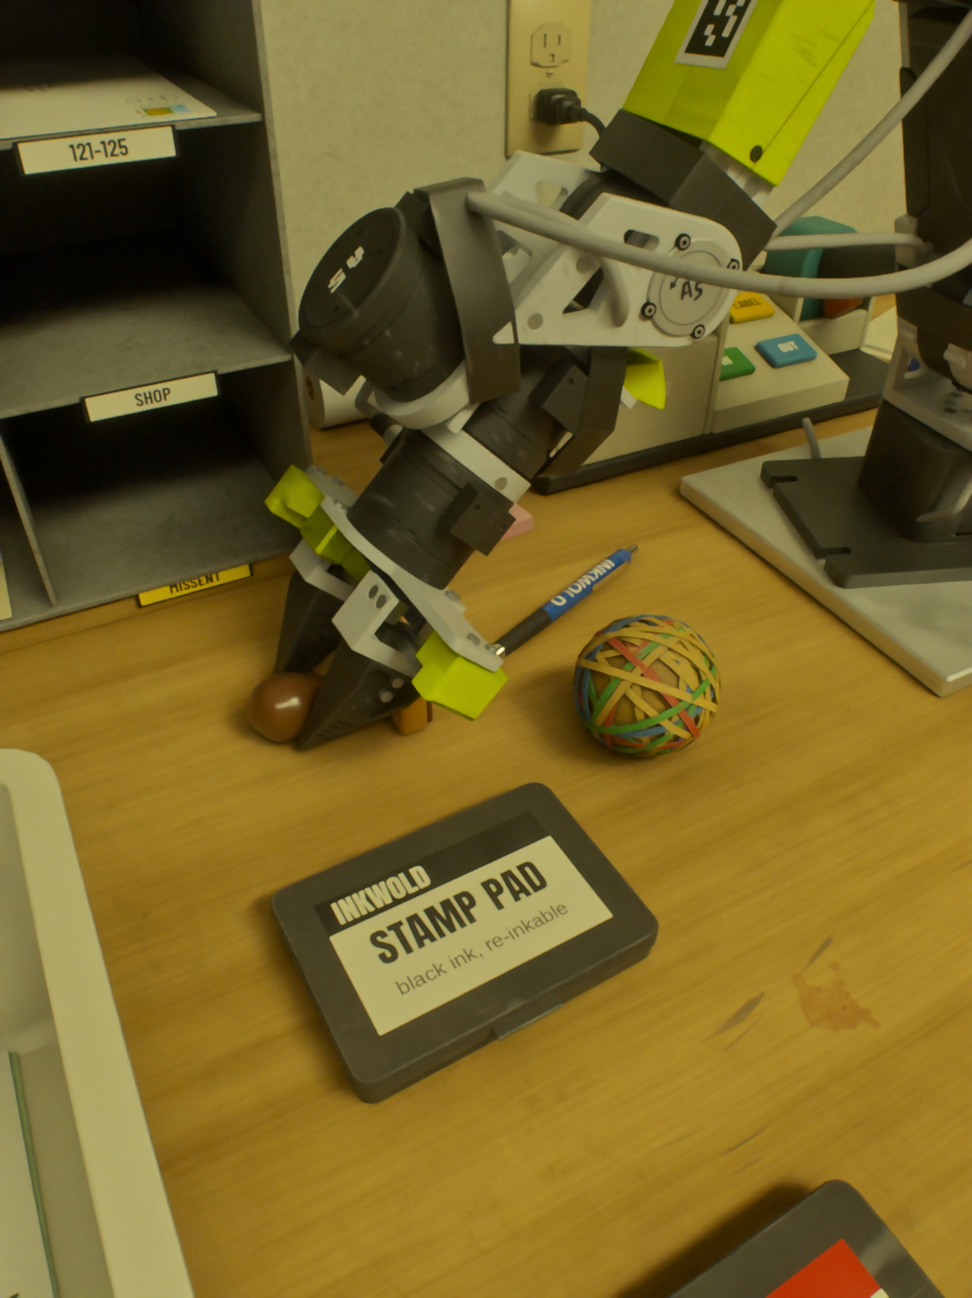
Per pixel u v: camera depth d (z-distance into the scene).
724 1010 0.333
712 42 0.334
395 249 0.320
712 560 0.552
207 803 0.406
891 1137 0.298
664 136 0.348
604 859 0.364
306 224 0.694
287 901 0.348
